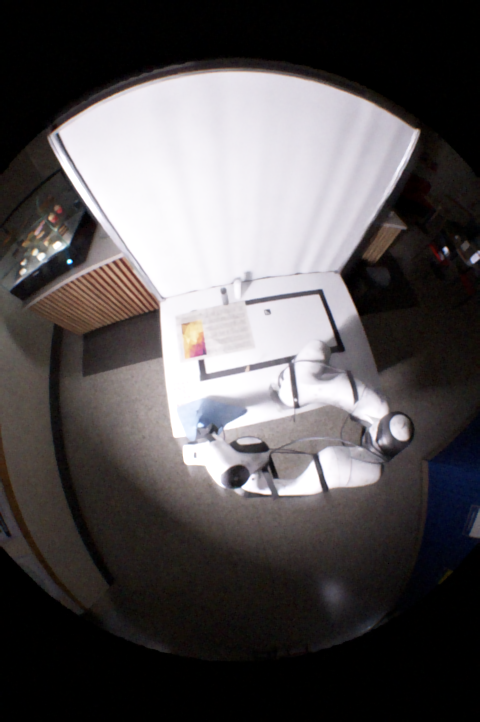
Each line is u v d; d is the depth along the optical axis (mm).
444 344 1729
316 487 387
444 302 1892
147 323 1875
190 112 213
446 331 1774
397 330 1789
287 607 996
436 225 2477
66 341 1872
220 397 926
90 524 1321
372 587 931
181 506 1431
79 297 1222
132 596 1001
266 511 1408
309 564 1207
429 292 1929
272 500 1434
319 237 796
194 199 524
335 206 602
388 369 1685
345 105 149
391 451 332
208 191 500
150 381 1725
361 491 1399
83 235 927
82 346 1844
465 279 1482
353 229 736
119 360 1786
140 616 817
